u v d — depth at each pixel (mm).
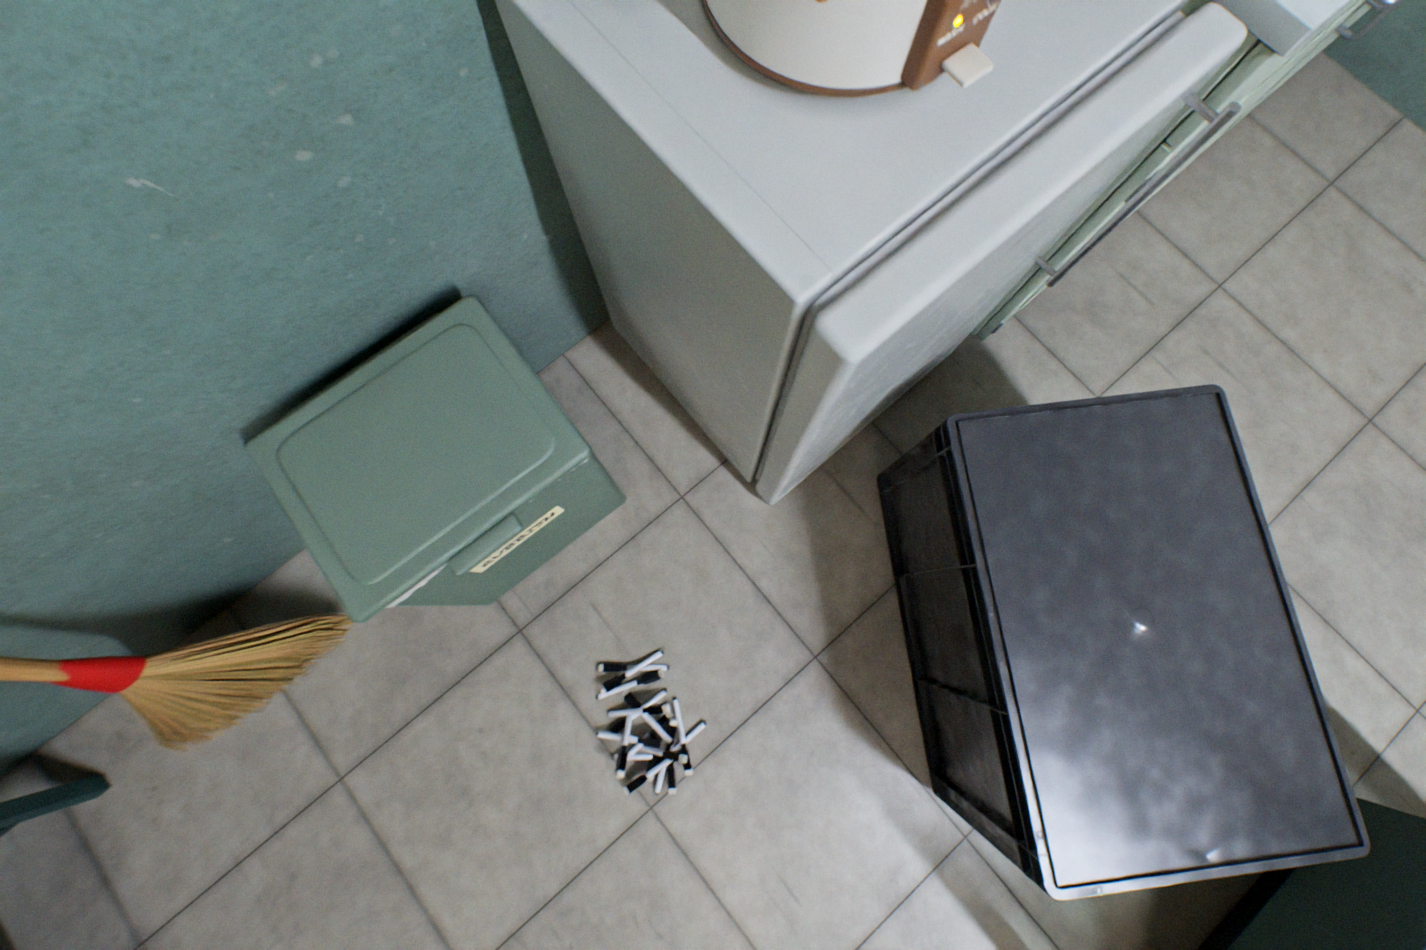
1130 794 787
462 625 1237
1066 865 768
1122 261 1431
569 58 565
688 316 805
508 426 830
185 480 898
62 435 713
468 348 855
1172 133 739
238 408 860
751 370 738
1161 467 885
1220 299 1411
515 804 1163
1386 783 1180
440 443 824
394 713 1198
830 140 545
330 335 870
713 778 1175
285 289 763
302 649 1125
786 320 553
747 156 541
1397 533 1290
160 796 1162
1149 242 1443
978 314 992
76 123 507
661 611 1245
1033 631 832
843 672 1220
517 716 1198
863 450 1324
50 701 1091
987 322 1286
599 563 1266
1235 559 855
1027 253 761
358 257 799
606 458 1317
